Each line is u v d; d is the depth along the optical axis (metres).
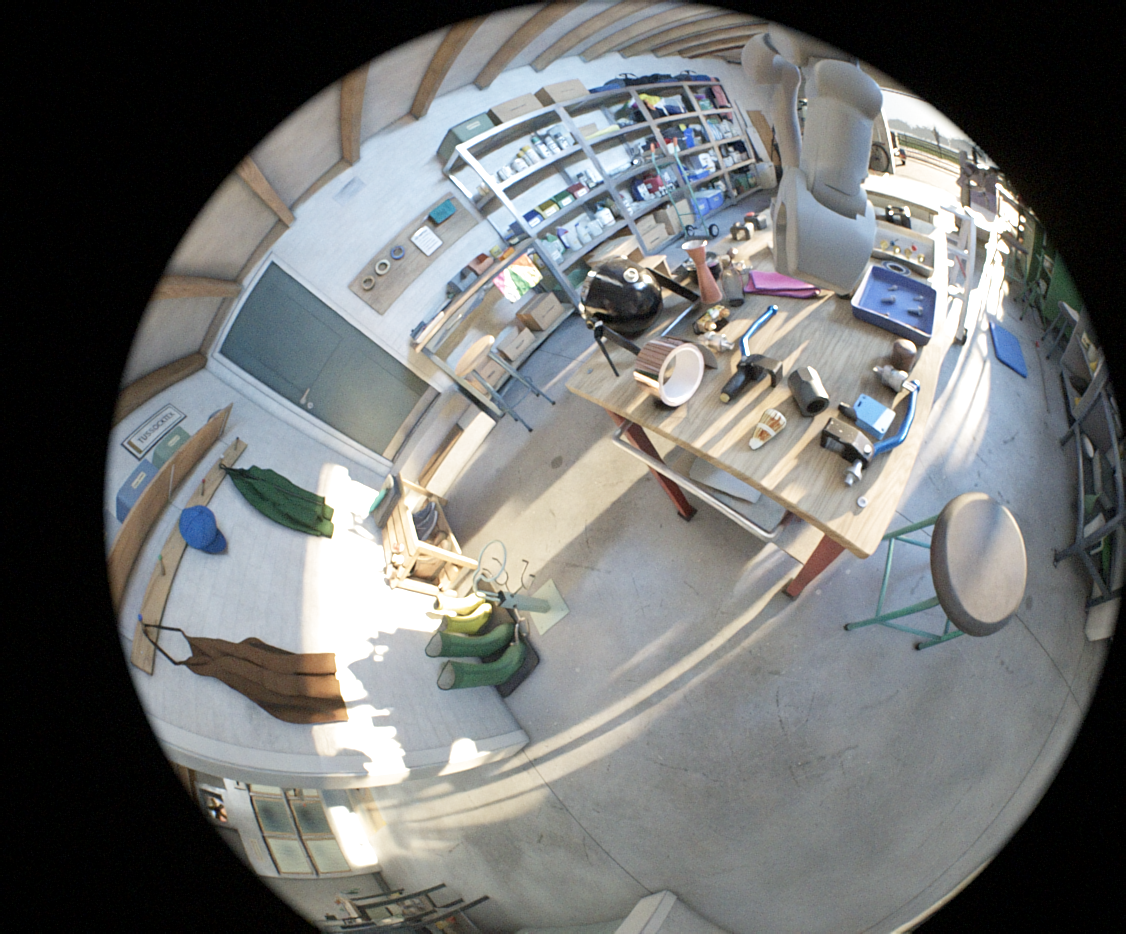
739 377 0.373
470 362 1.424
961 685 0.457
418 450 2.090
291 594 0.718
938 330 0.251
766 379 0.377
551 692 1.178
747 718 0.822
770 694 0.823
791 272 0.185
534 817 0.936
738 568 1.044
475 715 1.050
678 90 1.029
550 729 1.107
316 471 1.389
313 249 0.800
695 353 0.377
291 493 0.940
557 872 0.747
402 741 0.679
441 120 0.626
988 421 0.628
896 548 0.779
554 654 1.245
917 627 0.646
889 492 0.252
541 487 1.666
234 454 0.704
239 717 0.219
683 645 1.028
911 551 0.744
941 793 0.287
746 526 0.413
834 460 0.297
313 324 1.170
